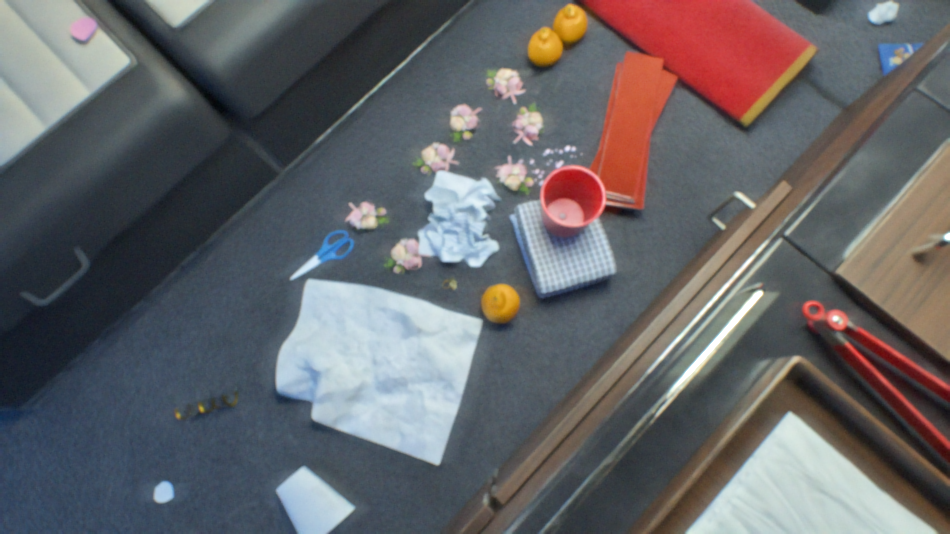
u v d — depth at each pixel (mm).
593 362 926
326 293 972
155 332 981
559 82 1059
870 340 412
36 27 702
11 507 921
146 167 704
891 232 440
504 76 1041
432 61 1086
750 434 417
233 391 948
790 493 401
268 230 1017
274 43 715
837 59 1038
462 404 921
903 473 405
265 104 782
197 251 970
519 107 1051
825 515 397
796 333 438
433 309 951
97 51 687
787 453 407
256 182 955
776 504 399
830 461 406
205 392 950
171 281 982
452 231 975
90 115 664
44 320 810
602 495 417
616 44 1073
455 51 1089
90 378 967
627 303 947
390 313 948
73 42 691
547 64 1037
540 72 1067
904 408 402
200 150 754
